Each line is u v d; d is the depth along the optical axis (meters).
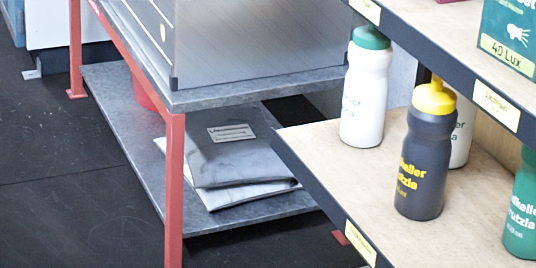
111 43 2.809
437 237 1.277
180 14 1.722
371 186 1.395
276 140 1.525
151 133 2.283
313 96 2.654
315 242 2.055
